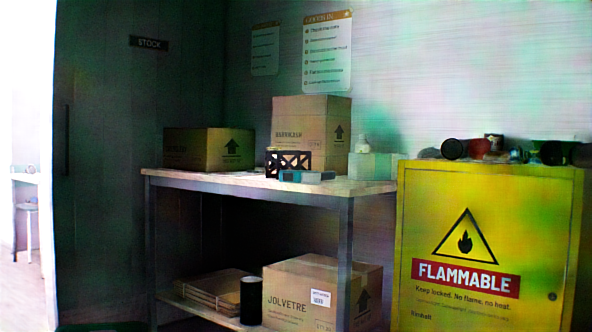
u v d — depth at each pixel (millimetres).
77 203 2257
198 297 2353
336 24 2381
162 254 2644
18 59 4089
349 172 2033
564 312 1341
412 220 1655
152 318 2471
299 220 2581
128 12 2391
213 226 2910
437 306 1604
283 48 2609
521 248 1422
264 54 2695
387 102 2221
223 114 2932
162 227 2635
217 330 2657
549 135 1775
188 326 2696
